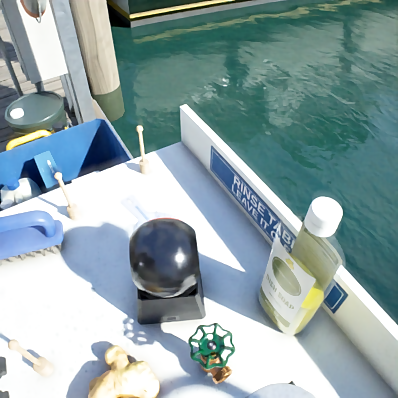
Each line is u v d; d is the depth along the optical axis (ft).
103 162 4.877
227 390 1.384
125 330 1.566
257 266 1.783
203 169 2.267
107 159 4.853
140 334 1.553
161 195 2.122
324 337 1.521
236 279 1.736
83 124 4.334
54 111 5.370
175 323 1.587
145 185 2.180
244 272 1.762
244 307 1.634
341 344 1.495
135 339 1.537
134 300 1.667
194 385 1.400
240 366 1.449
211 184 2.177
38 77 5.869
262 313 1.611
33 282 1.731
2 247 1.737
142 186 2.175
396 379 1.296
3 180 4.226
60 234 1.794
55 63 5.861
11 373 1.426
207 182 2.189
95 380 1.354
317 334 1.532
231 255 1.831
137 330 1.566
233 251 1.848
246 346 1.508
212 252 1.846
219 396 1.368
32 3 3.564
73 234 1.935
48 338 1.536
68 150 4.459
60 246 1.848
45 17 5.259
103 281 1.737
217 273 1.761
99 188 2.170
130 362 1.467
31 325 1.577
